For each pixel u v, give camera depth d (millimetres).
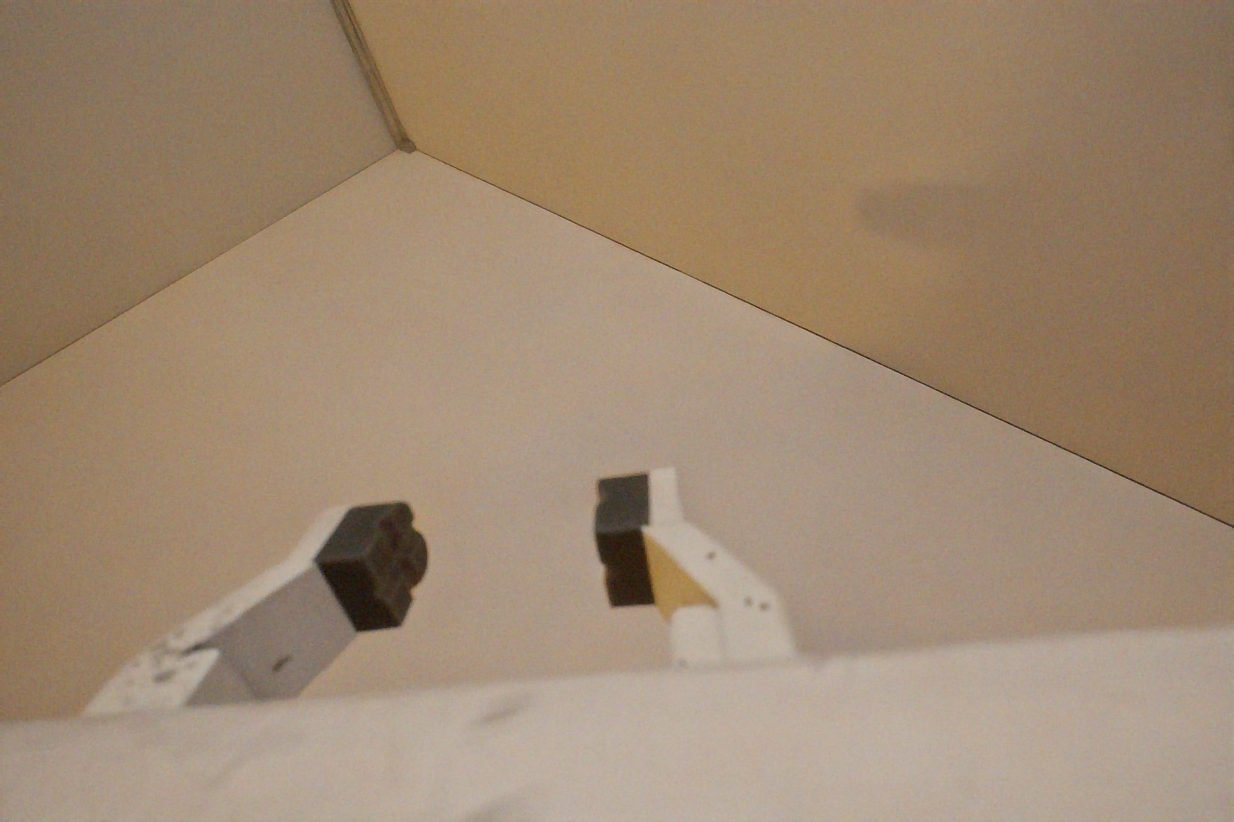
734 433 618
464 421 667
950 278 522
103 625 562
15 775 53
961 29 389
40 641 558
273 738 52
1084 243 430
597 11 578
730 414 634
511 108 783
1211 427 460
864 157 497
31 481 680
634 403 657
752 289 711
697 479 590
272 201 944
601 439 632
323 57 898
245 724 55
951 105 425
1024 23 365
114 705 68
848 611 497
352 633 96
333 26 888
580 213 848
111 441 705
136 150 777
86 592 585
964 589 498
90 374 783
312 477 642
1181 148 357
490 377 704
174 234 860
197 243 889
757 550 538
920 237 514
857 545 531
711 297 747
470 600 538
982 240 479
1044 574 499
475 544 572
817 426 613
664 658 490
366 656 517
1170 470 509
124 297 850
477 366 717
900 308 582
